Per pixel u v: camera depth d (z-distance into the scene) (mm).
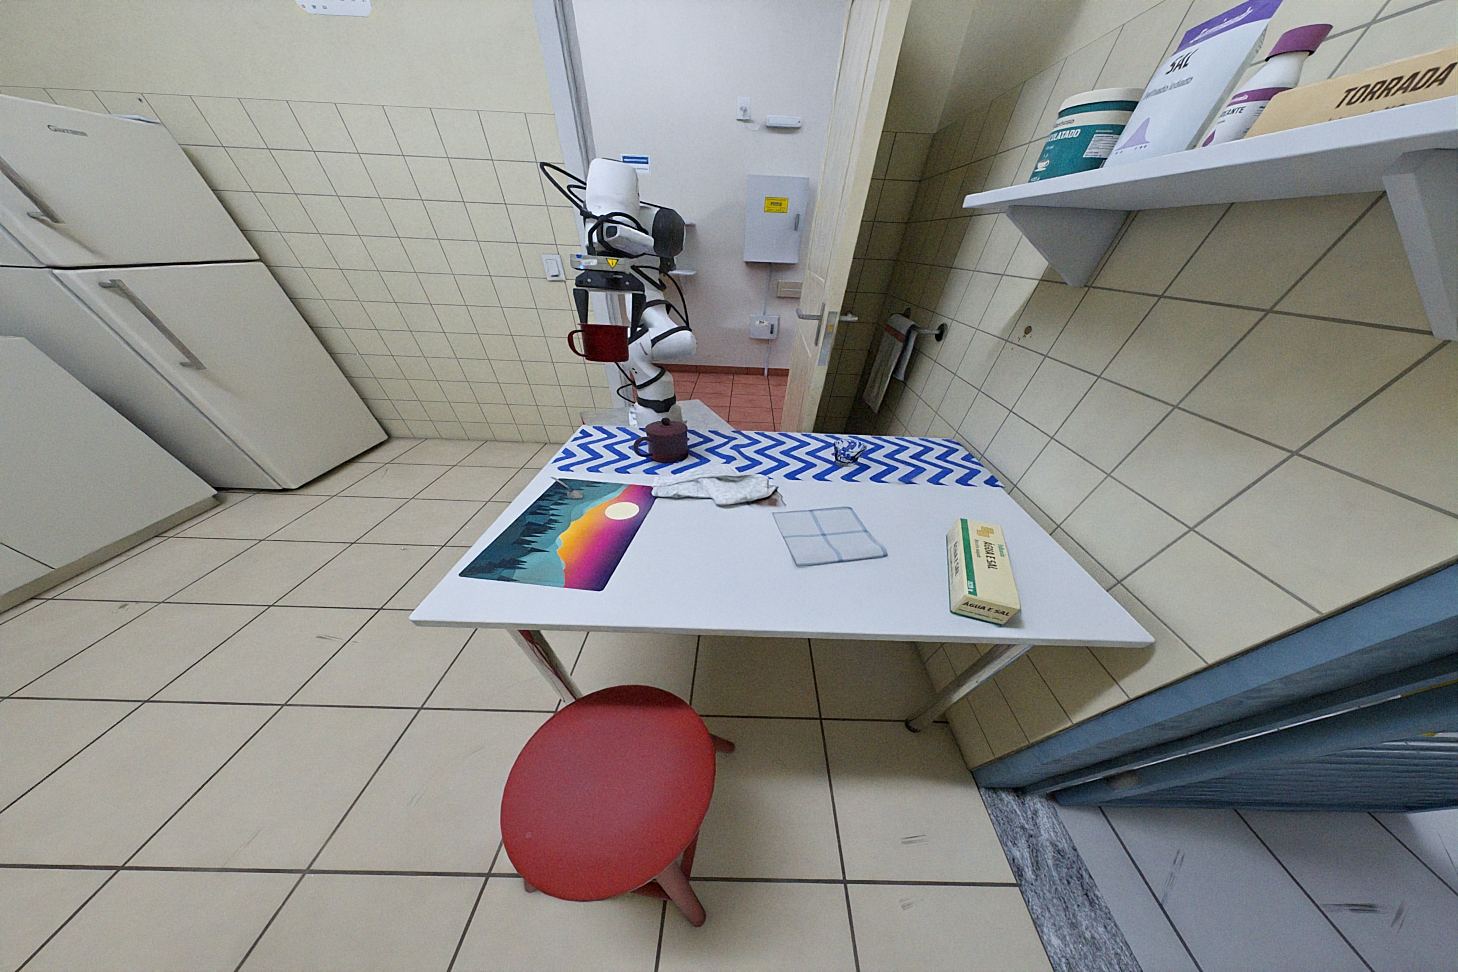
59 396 1253
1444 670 386
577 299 739
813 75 2299
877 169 1413
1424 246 278
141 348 1295
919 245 1399
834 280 962
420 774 893
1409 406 355
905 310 1462
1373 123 237
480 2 1160
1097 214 627
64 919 690
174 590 1302
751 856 797
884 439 1042
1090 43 725
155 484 1474
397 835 803
